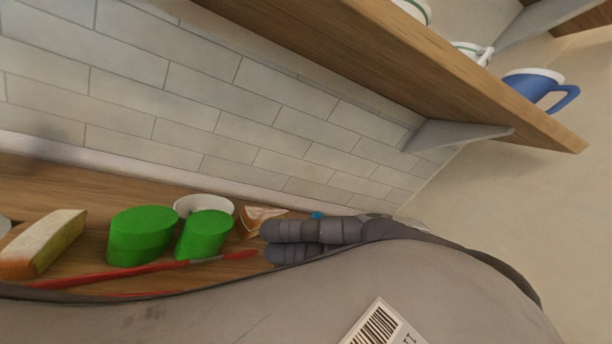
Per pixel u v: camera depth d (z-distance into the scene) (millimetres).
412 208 577
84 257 232
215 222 273
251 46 326
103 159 370
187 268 265
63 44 282
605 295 253
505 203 388
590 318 255
